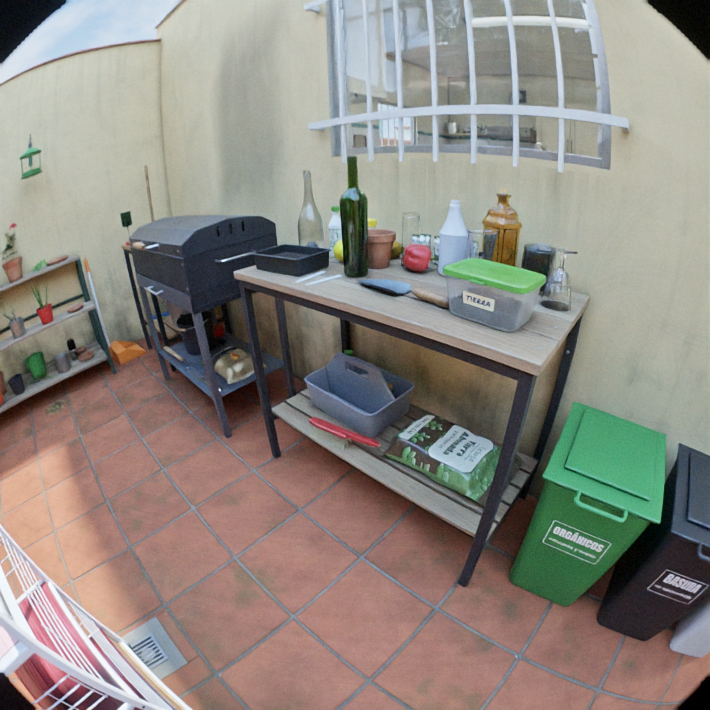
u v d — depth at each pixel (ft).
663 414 2.734
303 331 6.186
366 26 2.846
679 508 1.886
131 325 8.456
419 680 2.447
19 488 4.129
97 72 5.072
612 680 1.952
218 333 6.855
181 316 6.407
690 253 2.088
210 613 3.024
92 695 1.074
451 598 3.170
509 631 2.759
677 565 1.776
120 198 7.089
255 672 2.515
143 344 8.504
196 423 5.748
